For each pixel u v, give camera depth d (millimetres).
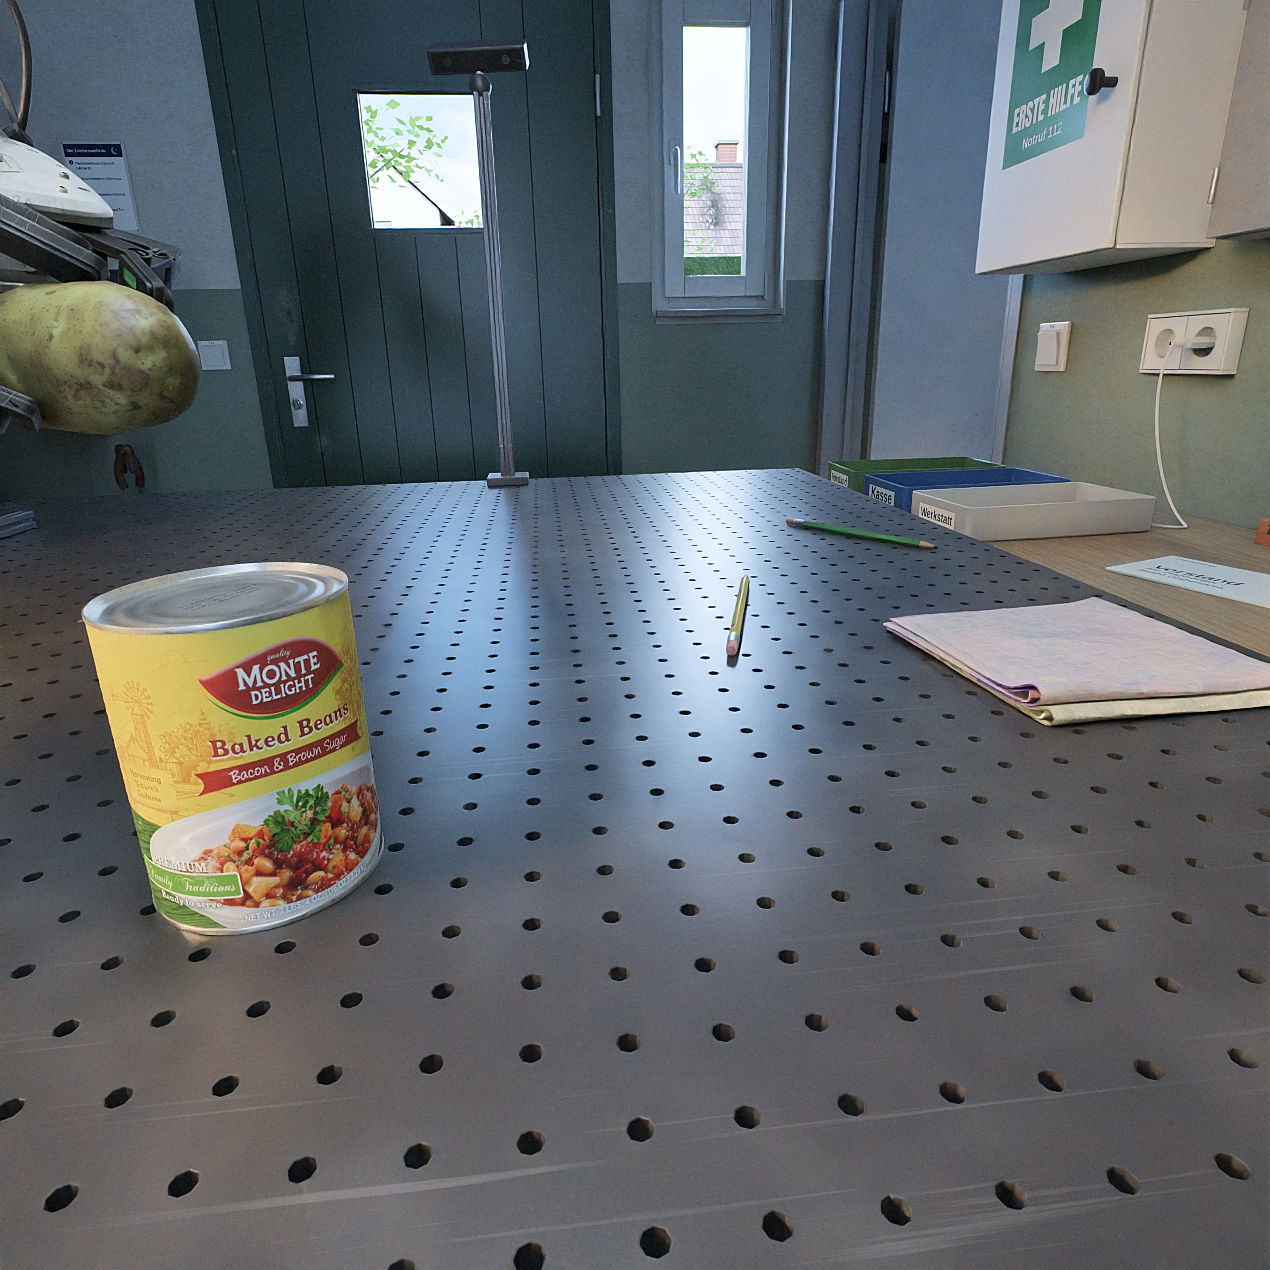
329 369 2405
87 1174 178
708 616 553
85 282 311
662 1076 199
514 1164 178
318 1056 207
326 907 263
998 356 2497
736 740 373
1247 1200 167
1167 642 457
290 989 230
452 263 2355
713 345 2516
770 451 2640
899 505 1160
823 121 2356
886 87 2281
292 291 2330
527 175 2306
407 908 263
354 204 2279
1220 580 798
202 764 234
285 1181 175
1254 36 913
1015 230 1252
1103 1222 163
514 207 2328
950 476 1294
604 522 885
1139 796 318
